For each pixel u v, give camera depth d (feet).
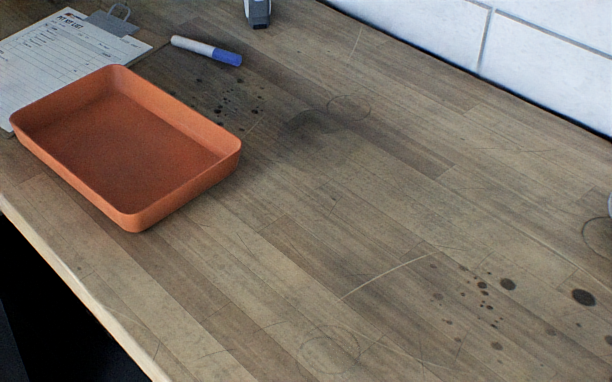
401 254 2.751
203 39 3.972
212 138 3.241
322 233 2.855
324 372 2.396
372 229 2.855
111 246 2.875
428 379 2.353
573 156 3.093
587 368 2.346
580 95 3.224
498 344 2.433
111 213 2.911
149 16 4.194
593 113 3.213
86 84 3.554
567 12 3.102
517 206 2.897
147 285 2.716
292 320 2.558
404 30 3.858
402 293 2.615
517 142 3.182
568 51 3.177
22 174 3.231
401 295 2.609
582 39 3.103
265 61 3.775
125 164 3.217
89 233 2.935
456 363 2.390
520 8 3.268
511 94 3.506
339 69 3.679
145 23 4.138
